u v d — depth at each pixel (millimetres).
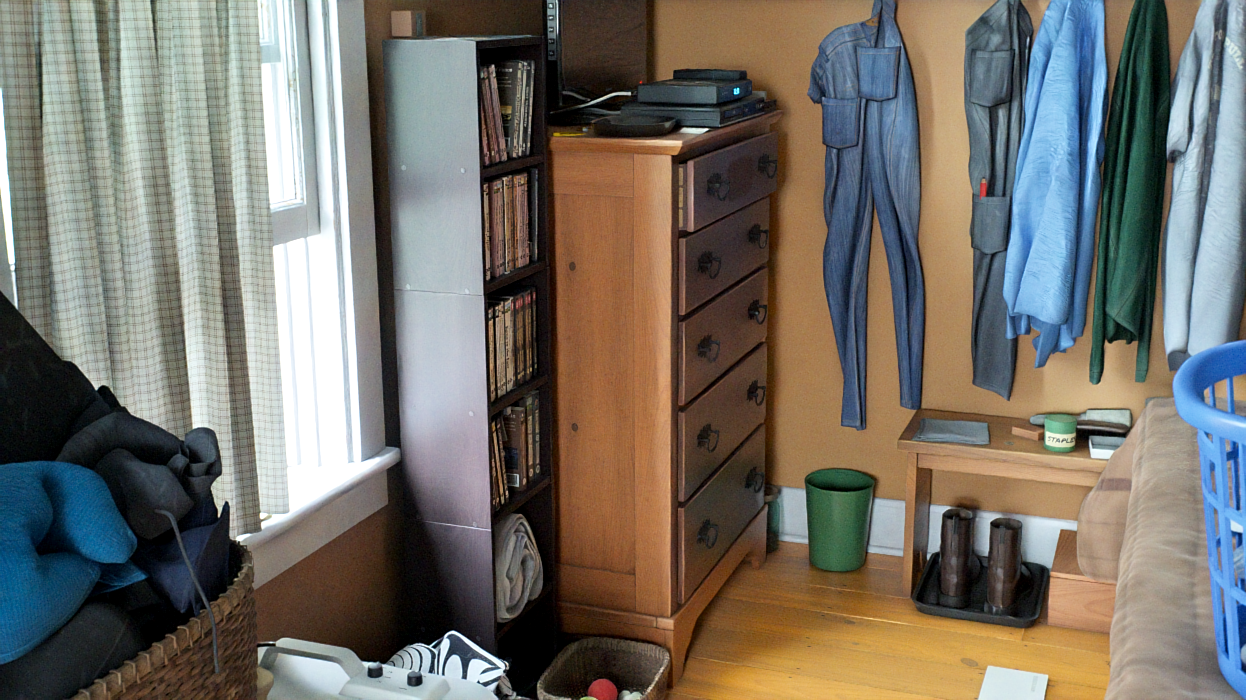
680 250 2972
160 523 1531
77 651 1369
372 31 2712
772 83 3749
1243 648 1815
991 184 3545
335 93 2599
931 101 3615
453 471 2805
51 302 1936
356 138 2654
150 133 2057
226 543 1632
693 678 3205
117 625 1417
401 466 2951
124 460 1533
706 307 3148
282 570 2539
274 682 2027
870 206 3677
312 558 2661
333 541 2726
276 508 2445
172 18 2118
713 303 3192
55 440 1606
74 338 1950
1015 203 3421
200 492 1595
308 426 2781
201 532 1577
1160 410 2968
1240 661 1858
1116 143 3370
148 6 2012
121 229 2047
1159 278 3518
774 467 3993
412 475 2842
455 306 2720
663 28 3821
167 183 2080
